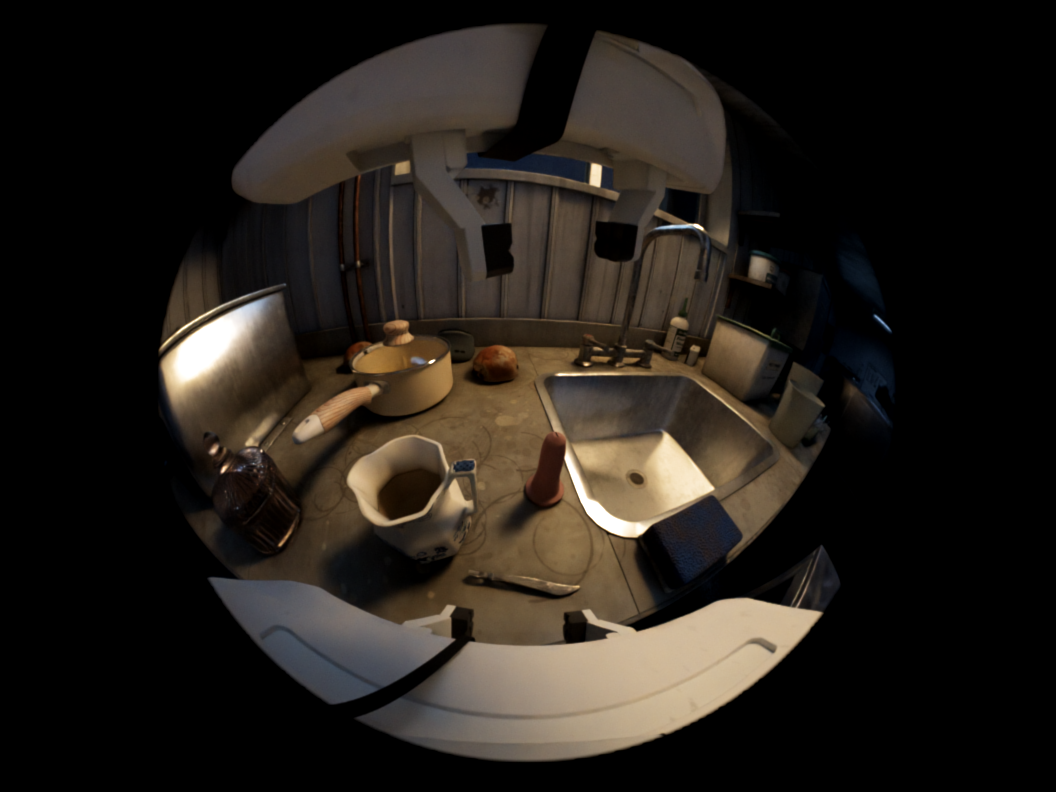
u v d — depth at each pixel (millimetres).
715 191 470
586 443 594
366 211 364
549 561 166
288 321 270
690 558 128
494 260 60
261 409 210
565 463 274
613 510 412
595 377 509
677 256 562
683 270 591
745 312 723
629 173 59
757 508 184
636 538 183
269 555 88
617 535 187
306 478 189
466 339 505
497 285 553
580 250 531
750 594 162
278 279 362
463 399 383
